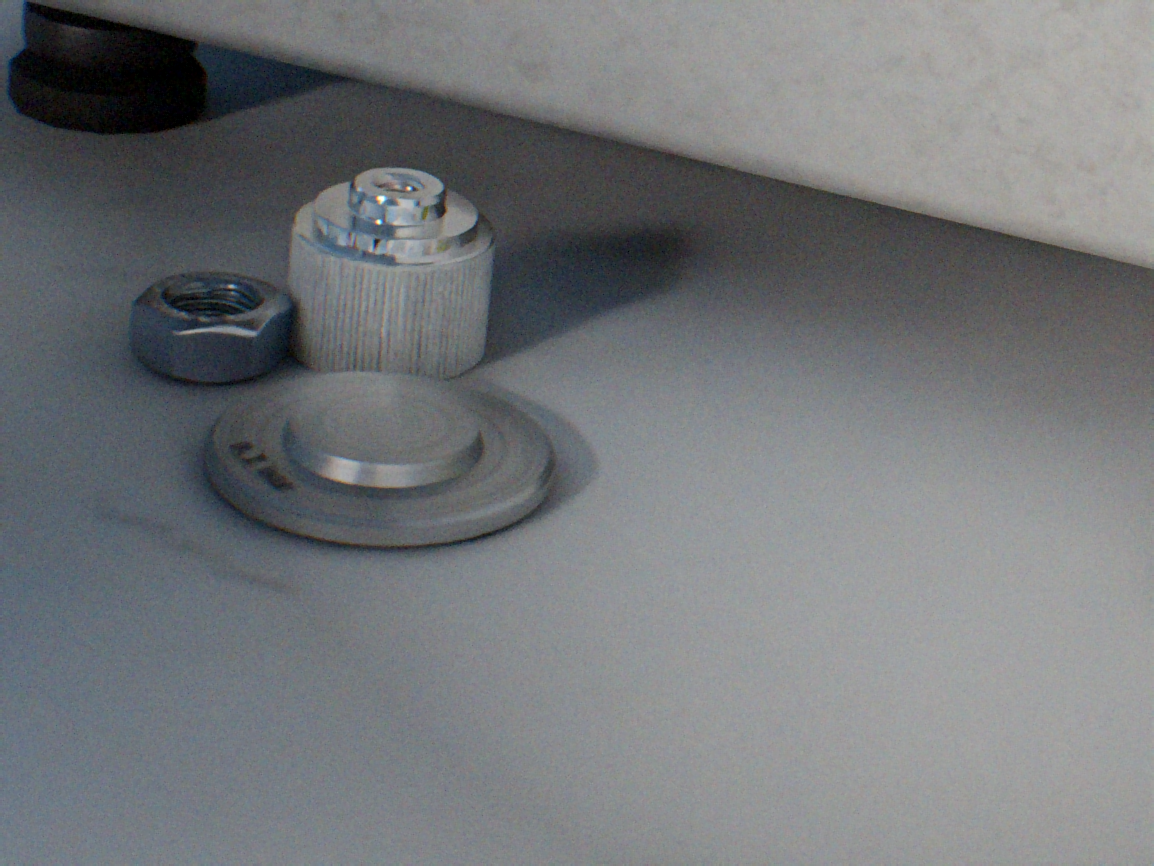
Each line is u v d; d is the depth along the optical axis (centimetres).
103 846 30.9
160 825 31.4
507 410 41.8
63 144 50.6
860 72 44.4
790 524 40.7
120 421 40.6
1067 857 33.5
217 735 33.3
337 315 42.7
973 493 42.6
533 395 43.5
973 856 33.3
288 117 53.7
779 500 41.4
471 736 34.1
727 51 44.9
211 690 34.2
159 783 32.2
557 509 40.1
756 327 47.4
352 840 31.7
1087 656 38.3
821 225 52.5
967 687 37.0
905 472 42.9
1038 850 33.6
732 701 35.8
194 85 52.5
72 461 39.2
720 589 38.5
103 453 39.6
